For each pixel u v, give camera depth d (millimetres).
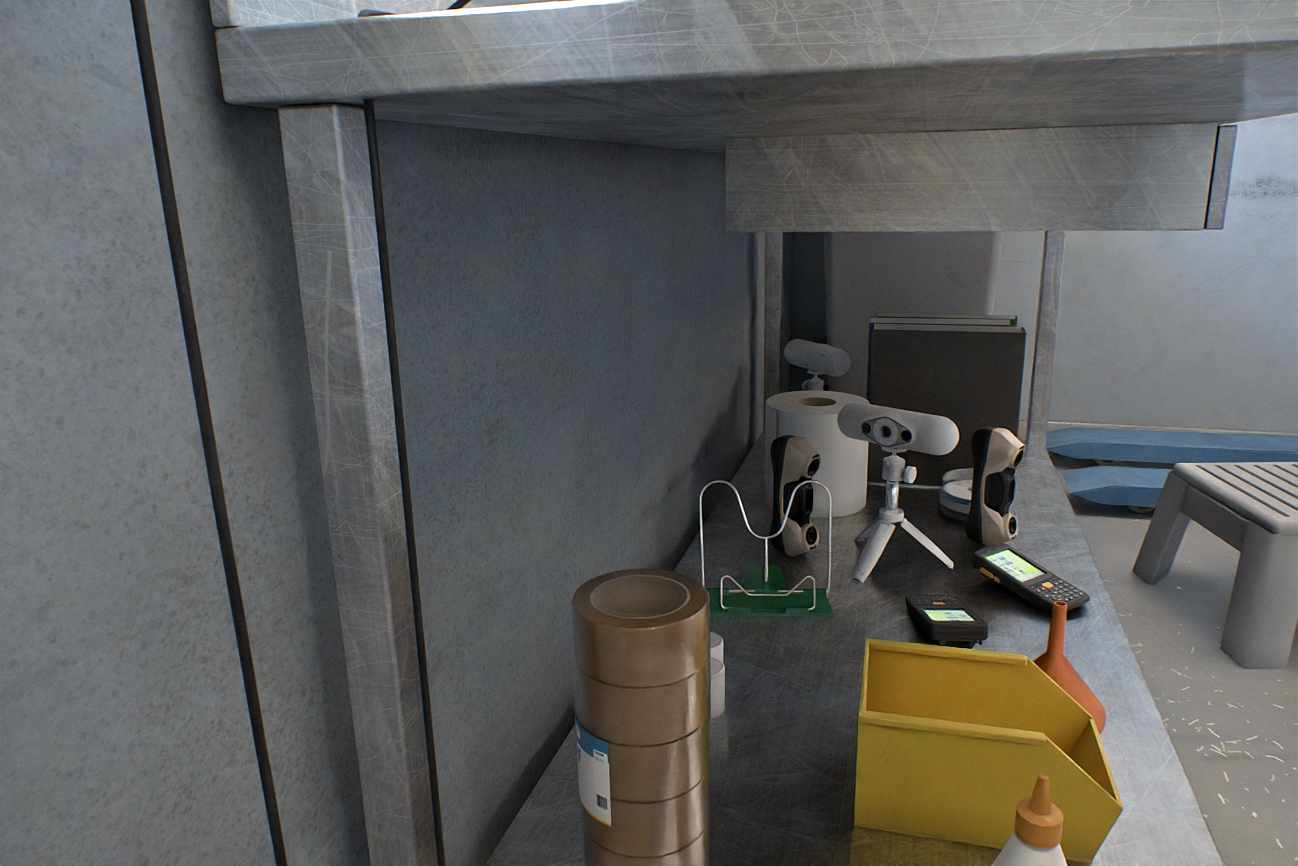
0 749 422
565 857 859
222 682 558
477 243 846
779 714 1080
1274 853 1120
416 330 751
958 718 990
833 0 413
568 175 1051
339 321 552
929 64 410
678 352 1576
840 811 913
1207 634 1650
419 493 770
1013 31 396
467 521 857
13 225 414
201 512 534
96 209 455
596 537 1214
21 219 418
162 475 505
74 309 447
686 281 1603
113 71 461
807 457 1459
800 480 1480
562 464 1082
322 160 527
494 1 852
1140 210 984
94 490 463
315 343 561
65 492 447
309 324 558
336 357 559
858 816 887
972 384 1777
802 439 1483
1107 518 2209
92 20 448
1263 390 2591
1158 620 1705
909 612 1316
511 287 921
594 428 1183
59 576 447
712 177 1753
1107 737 1023
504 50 461
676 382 1574
